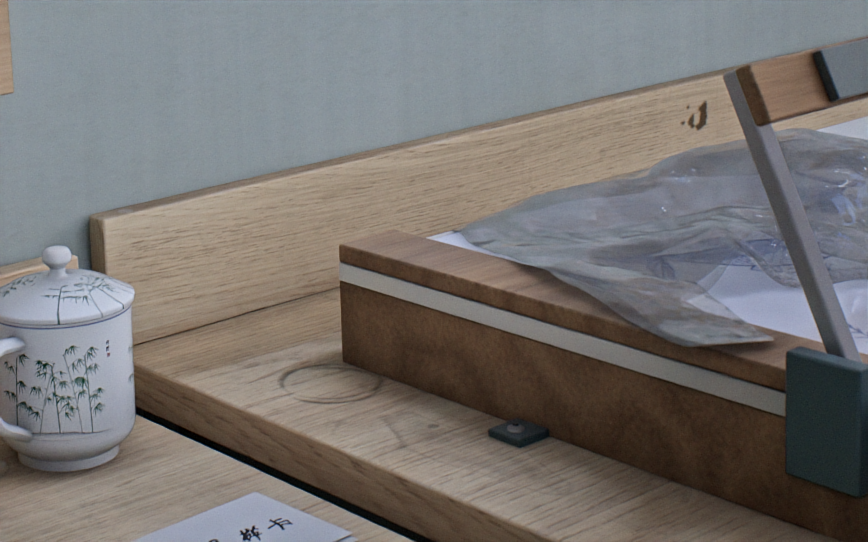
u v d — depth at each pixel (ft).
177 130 3.976
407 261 3.519
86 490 3.290
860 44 2.961
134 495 3.257
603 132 4.731
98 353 3.331
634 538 2.838
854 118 5.420
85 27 3.802
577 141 4.672
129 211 3.842
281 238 4.093
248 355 3.779
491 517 2.959
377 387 3.553
